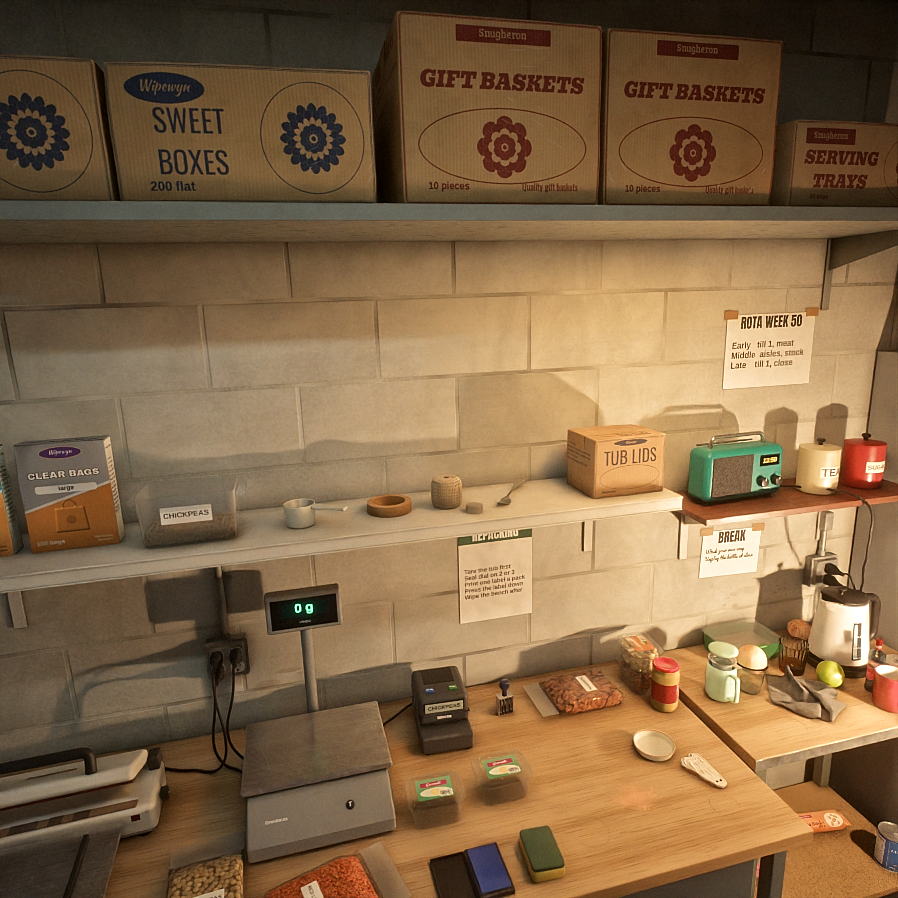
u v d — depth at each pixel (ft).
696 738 5.073
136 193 3.415
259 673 5.340
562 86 3.817
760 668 5.507
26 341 4.380
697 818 4.291
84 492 4.224
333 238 4.504
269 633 4.830
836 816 6.480
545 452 5.567
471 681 5.885
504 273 5.127
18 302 4.318
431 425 5.249
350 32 4.471
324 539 4.317
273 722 4.909
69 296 4.387
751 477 5.546
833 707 5.278
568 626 6.025
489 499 5.073
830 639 5.858
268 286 4.698
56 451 4.127
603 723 5.290
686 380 5.768
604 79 3.906
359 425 5.097
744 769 4.723
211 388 4.752
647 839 4.137
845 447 5.957
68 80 3.232
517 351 5.299
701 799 4.453
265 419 4.901
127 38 4.151
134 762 4.272
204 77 3.363
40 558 4.129
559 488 5.312
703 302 5.640
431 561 5.517
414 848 4.126
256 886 3.890
